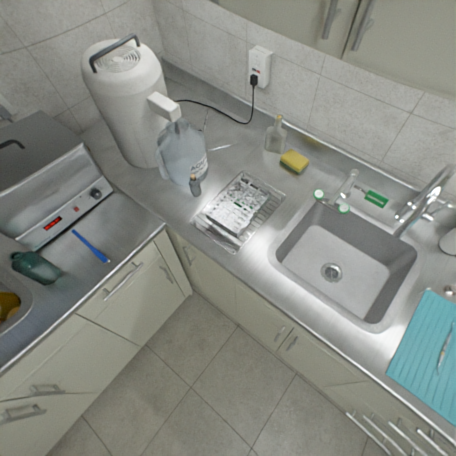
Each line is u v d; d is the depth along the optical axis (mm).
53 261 988
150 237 1034
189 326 1760
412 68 537
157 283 1330
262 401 1576
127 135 1031
